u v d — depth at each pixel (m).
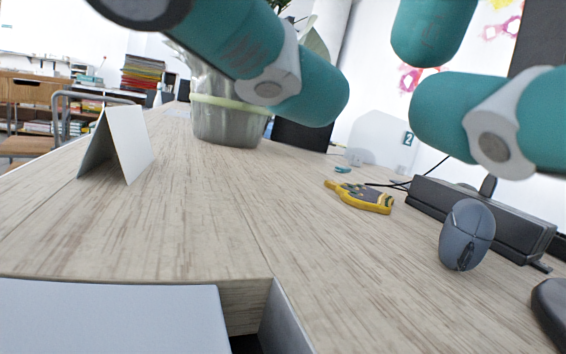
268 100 0.060
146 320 0.067
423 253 0.160
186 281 0.089
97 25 4.697
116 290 0.074
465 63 2.781
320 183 0.293
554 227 0.176
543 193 1.934
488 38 2.481
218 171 0.242
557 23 0.142
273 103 0.061
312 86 0.057
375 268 0.129
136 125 0.192
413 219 0.237
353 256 0.137
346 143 5.092
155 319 0.068
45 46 4.414
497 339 0.085
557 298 0.103
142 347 0.058
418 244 0.175
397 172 0.579
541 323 0.092
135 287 0.078
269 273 0.106
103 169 0.173
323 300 0.095
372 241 0.163
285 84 0.053
